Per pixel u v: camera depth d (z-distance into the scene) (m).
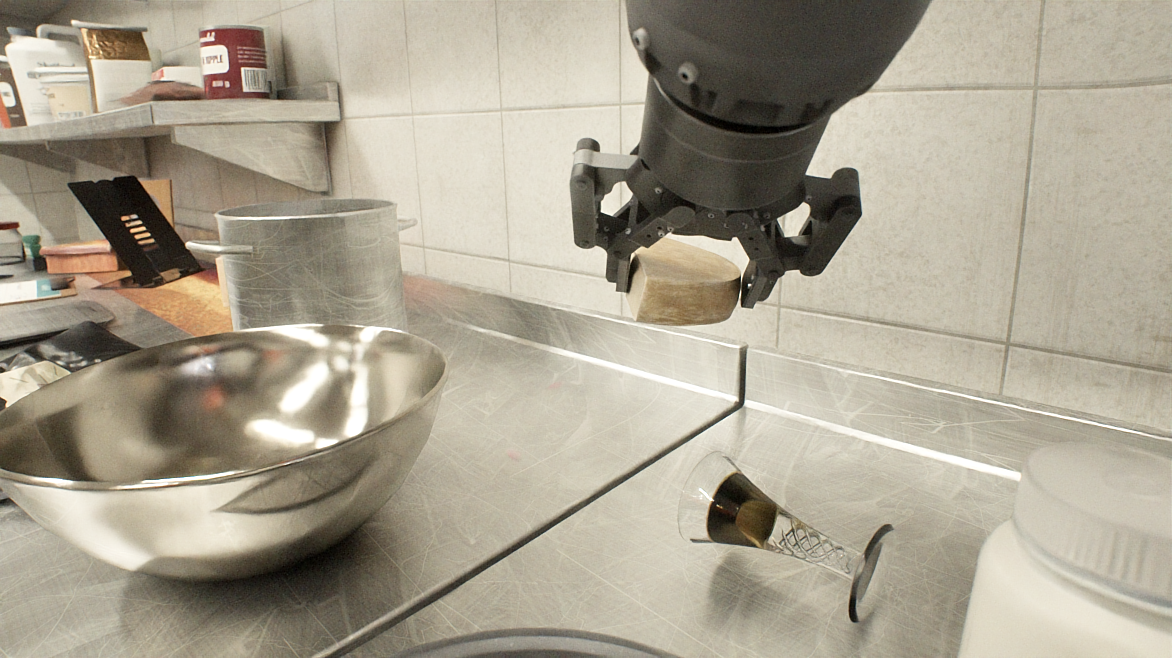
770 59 0.194
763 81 0.203
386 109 1.038
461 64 0.901
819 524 0.465
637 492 0.511
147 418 0.515
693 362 0.705
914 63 0.534
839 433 0.604
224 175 1.519
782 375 0.638
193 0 1.475
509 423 0.637
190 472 0.517
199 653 0.350
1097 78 0.452
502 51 0.844
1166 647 0.163
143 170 1.886
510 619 0.380
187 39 1.537
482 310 0.931
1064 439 0.486
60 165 2.567
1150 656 0.162
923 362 0.575
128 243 1.275
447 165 0.964
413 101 0.988
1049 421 0.491
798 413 0.634
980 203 0.522
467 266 0.980
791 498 0.499
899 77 0.544
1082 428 0.476
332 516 0.381
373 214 0.757
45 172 2.640
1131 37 0.437
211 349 0.560
